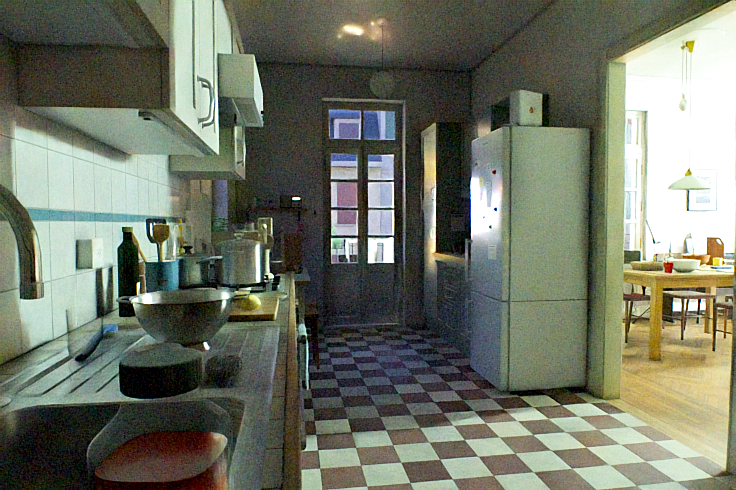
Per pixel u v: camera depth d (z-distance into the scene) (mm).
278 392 868
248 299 1550
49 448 794
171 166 2495
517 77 4613
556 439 2752
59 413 798
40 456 790
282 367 1022
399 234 5898
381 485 2278
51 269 1254
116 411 811
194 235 3162
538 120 3489
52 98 1124
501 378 3438
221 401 835
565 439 2751
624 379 3802
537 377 3476
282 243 4758
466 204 5236
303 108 5545
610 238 3327
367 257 5866
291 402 818
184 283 2020
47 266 1233
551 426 2931
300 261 4673
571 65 3714
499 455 2568
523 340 3448
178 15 1289
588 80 3503
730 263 6044
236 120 2227
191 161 2508
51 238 1255
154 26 1032
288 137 5535
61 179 1314
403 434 2837
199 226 3336
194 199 3172
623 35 3119
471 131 4907
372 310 5910
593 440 2733
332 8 4091
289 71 5505
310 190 5596
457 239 5239
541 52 4160
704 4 2473
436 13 4194
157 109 1162
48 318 1235
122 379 266
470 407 3253
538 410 3187
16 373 959
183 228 2808
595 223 3447
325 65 5560
